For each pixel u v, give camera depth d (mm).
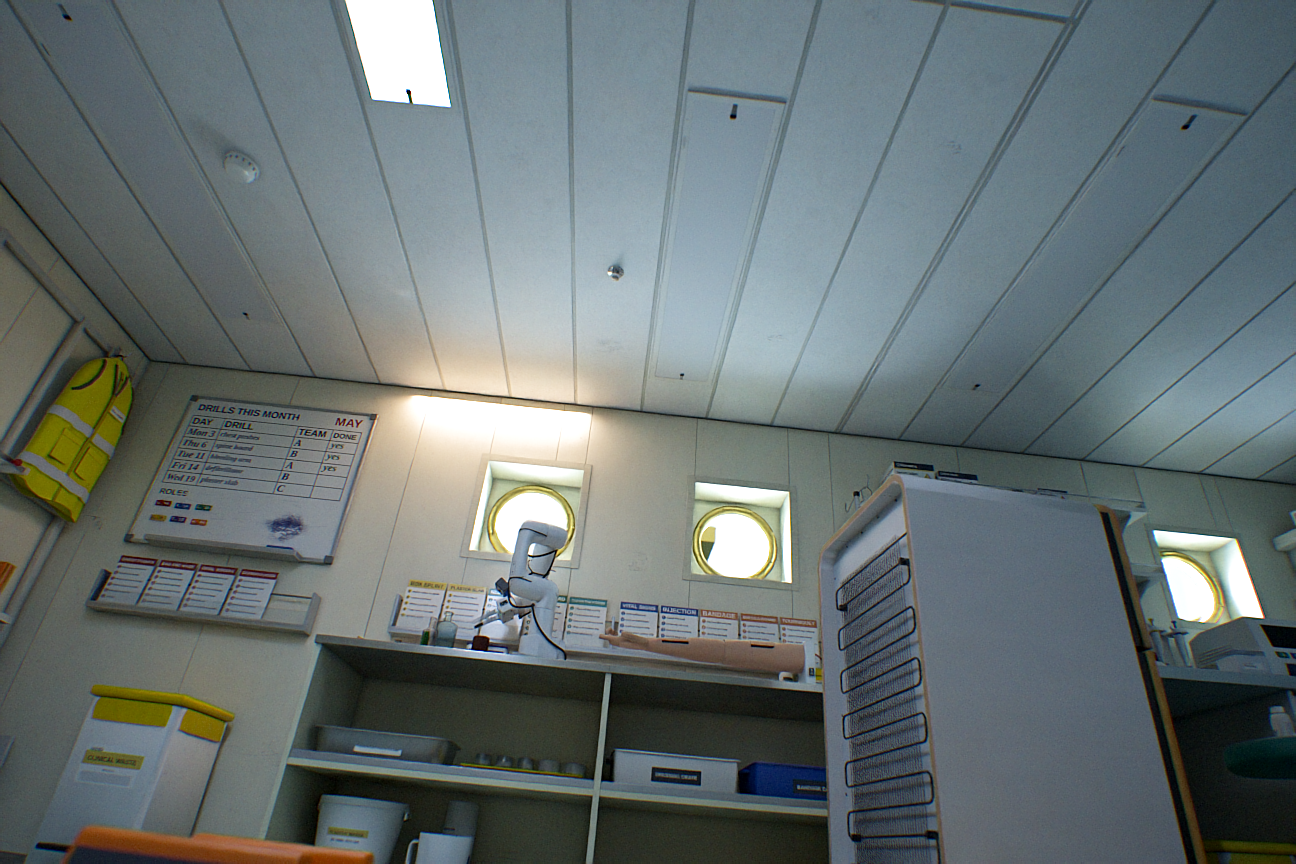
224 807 2284
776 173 2034
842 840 1679
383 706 2463
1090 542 1574
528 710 2494
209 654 2523
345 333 2853
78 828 1920
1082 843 1247
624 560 2824
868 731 1617
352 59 1825
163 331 2942
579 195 2161
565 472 3038
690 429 3157
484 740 2433
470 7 1687
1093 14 1573
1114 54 1646
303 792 2062
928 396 2915
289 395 3095
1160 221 2056
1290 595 2958
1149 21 1571
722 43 1718
